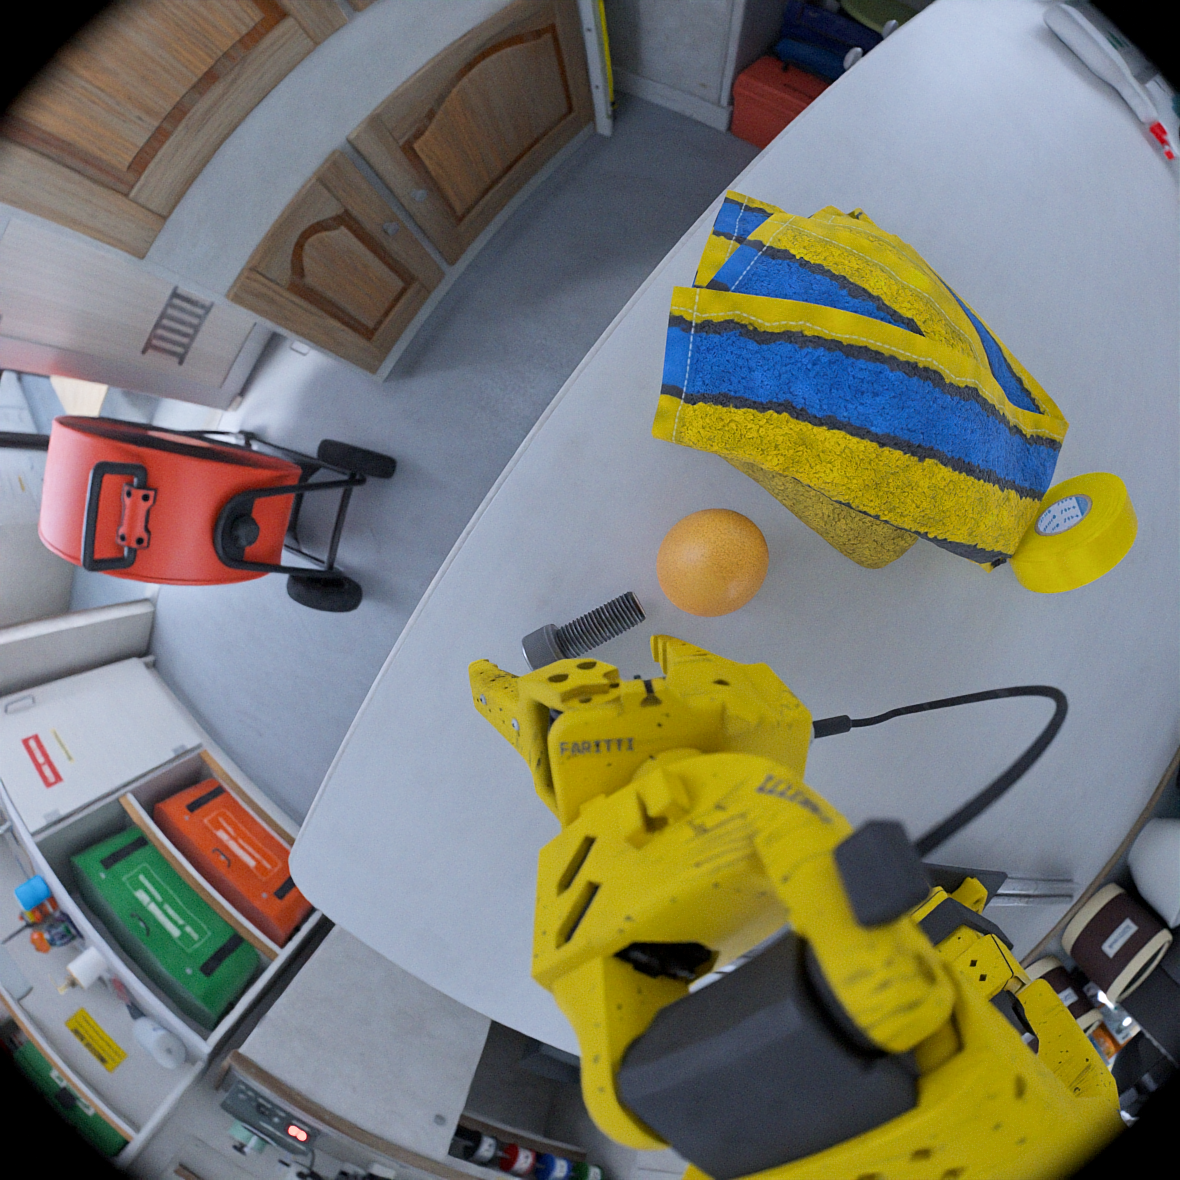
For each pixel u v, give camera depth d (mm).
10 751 548
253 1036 519
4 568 923
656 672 225
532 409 1110
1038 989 82
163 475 564
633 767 105
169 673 1333
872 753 220
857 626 214
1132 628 192
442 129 624
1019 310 182
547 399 1104
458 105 596
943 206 178
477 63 530
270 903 1006
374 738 245
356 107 455
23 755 586
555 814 130
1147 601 188
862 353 130
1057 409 160
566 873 90
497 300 1085
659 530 218
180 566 634
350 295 796
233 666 1285
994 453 141
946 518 152
